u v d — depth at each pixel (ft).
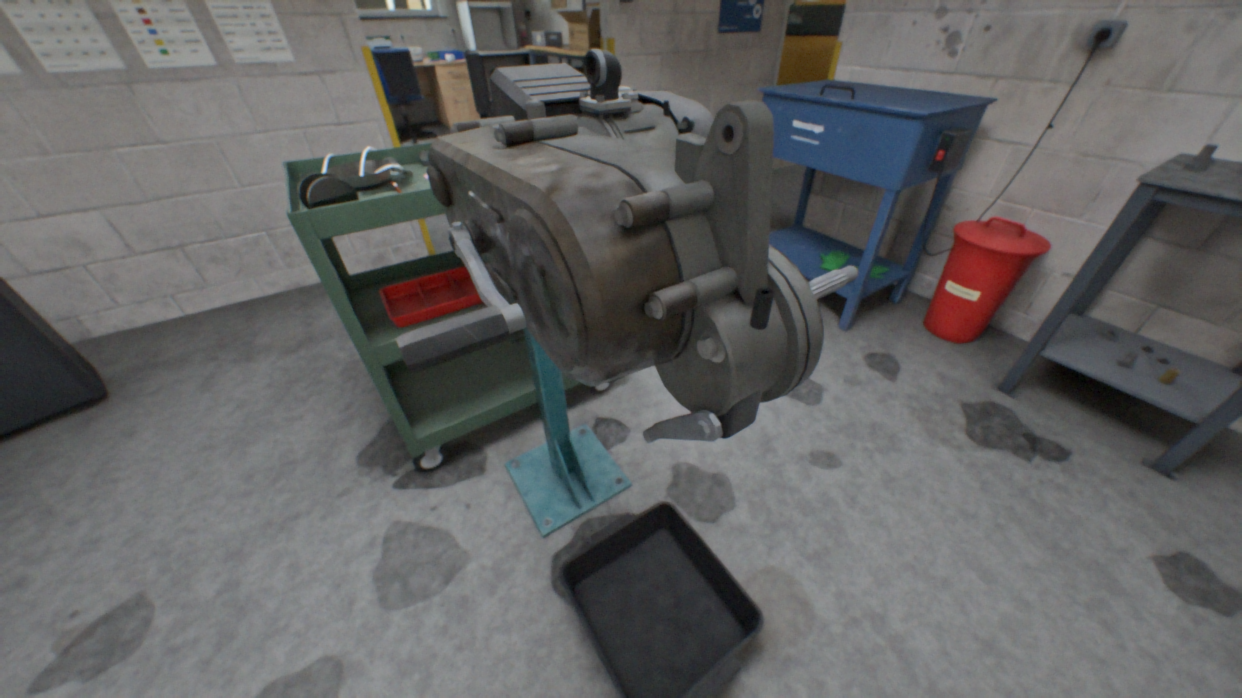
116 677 3.112
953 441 4.790
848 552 3.809
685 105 1.732
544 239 0.795
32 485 4.392
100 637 3.313
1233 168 4.039
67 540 3.929
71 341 6.292
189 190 6.192
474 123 1.522
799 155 6.011
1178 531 3.950
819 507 4.158
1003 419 5.038
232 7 5.562
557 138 1.199
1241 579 3.614
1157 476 4.418
